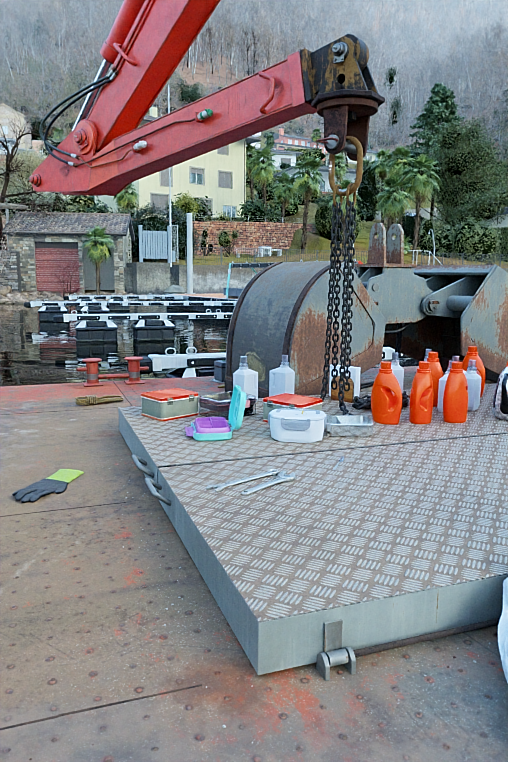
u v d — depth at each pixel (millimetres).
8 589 1544
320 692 1173
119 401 3828
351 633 1258
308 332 3452
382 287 3997
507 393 2805
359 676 1220
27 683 1191
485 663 1265
